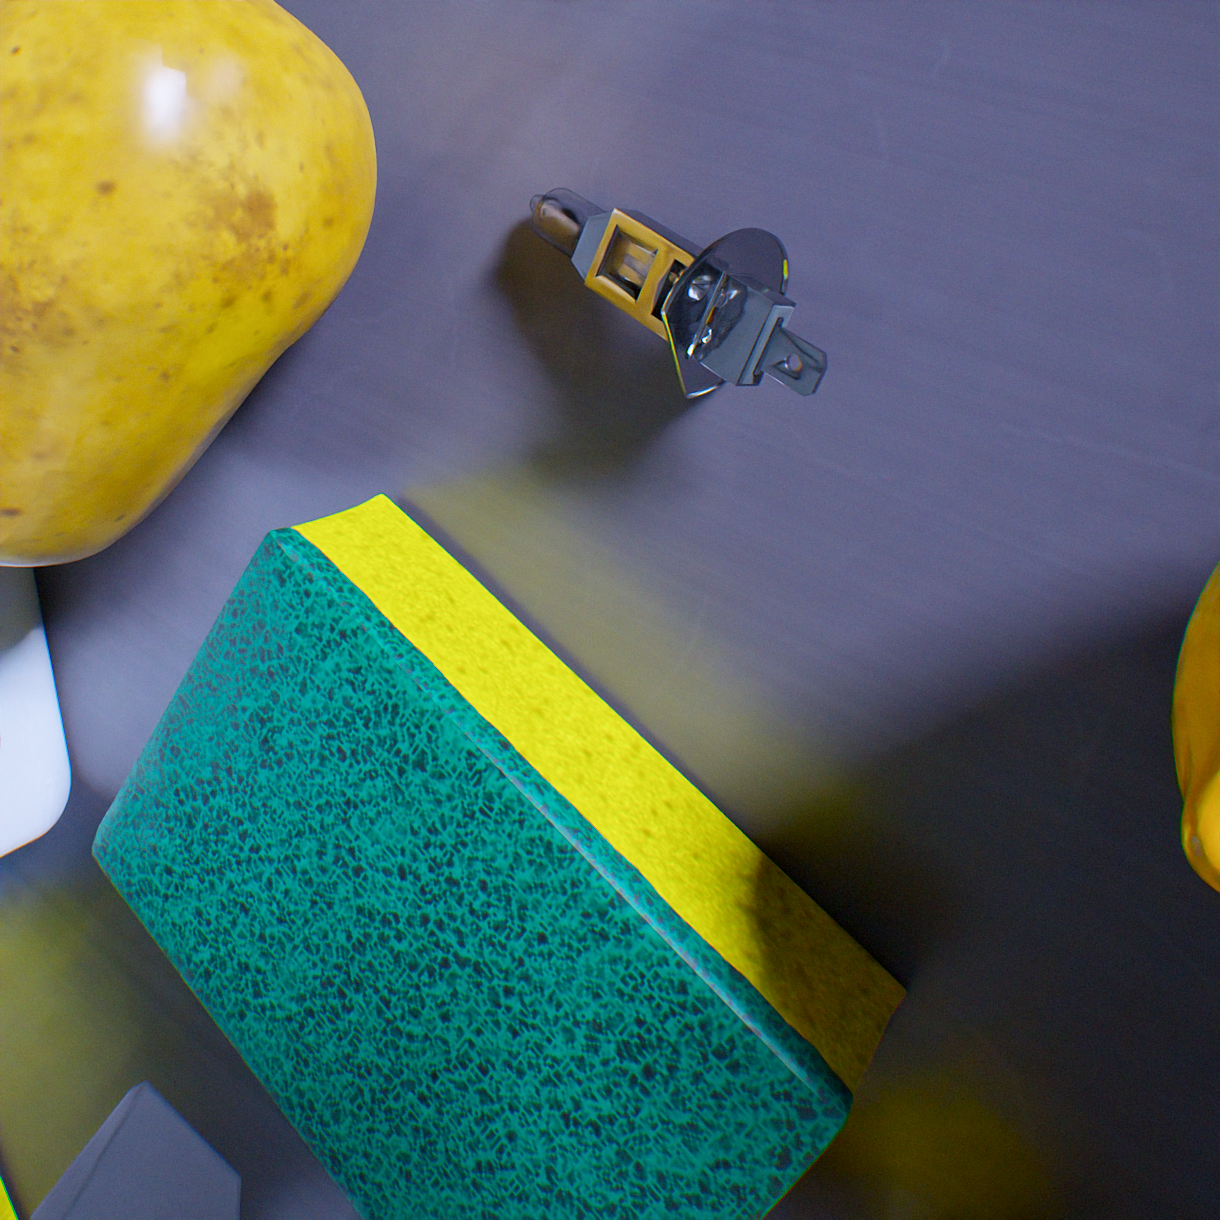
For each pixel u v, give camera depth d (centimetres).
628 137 18.5
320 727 18.0
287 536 18.6
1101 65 15.0
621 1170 15.5
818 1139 14.2
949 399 16.1
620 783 17.3
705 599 18.0
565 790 16.6
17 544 18.0
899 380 16.4
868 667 16.7
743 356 15.9
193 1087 24.3
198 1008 24.1
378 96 21.0
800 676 17.3
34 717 25.2
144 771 19.9
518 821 16.3
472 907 16.6
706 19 17.7
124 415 17.1
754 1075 14.6
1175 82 14.5
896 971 16.7
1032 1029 15.7
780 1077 14.5
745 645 17.7
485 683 17.8
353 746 17.6
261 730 18.5
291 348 22.3
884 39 16.4
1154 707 14.9
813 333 17.0
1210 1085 14.7
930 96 16.1
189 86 16.0
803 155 17.0
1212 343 14.4
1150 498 14.8
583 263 17.8
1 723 24.7
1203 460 14.5
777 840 17.5
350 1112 17.8
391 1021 17.4
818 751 17.2
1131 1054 15.1
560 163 19.1
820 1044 14.9
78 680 25.8
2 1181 27.6
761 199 17.4
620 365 18.7
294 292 17.6
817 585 17.1
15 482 17.1
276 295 17.3
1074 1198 15.5
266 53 16.9
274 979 18.5
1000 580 15.8
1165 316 14.7
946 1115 16.4
